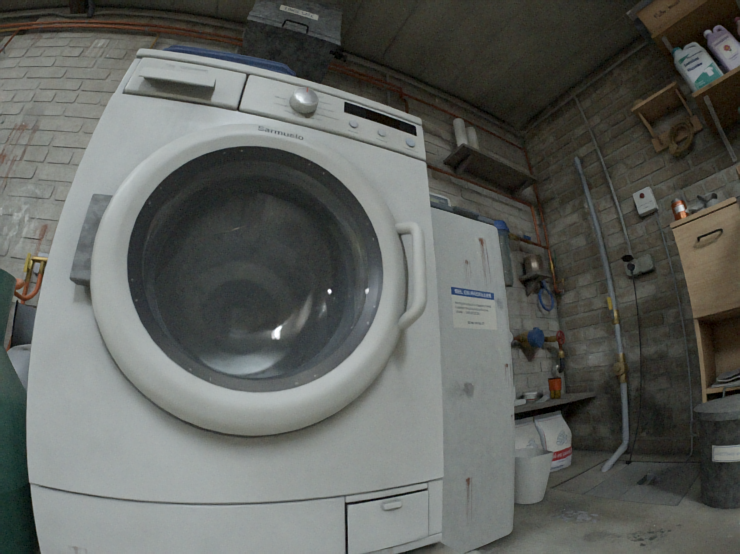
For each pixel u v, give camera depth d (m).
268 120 0.505
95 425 0.296
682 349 1.060
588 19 1.178
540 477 0.908
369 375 0.421
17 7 0.721
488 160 1.569
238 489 0.351
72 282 0.322
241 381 0.367
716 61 0.754
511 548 0.624
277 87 0.526
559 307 1.732
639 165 1.300
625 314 1.350
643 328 1.255
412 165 0.618
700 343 0.790
